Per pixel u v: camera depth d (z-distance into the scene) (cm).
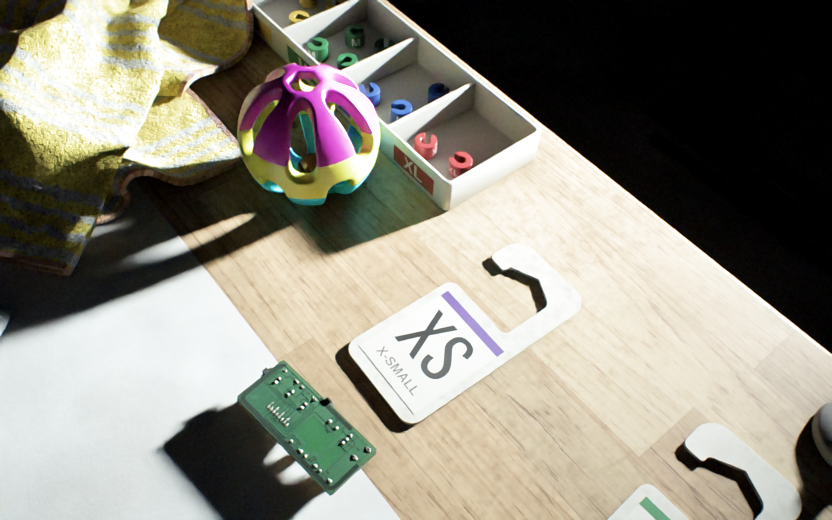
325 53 52.5
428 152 47.0
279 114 39.1
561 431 37.2
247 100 40.9
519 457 36.3
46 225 41.3
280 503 34.3
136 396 37.1
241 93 51.1
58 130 42.1
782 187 173.4
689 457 36.7
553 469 36.0
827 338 148.7
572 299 41.8
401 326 40.1
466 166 45.9
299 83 44.1
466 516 34.4
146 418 36.4
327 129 39.3
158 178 43.6
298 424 35.4
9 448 35.2
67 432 35.8
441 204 45.2
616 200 46.8
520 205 46.2
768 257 160.6
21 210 41.4
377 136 42.4
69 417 36.3
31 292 40.5
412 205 45.7
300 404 36.0
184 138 47.6
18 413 36.3
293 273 42.2
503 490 35.2
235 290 41.3
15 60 43.1
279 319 40.3
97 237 42.9
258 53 53.7
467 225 45.0
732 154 179.3
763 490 35.6
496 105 48.7
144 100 46.1
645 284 43.0
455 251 43.7
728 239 163.1
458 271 42.9
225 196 45.4
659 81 194.5
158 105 49.3
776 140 183.1
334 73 41.5
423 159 44.5
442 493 35.0
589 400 38.3
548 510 34.8
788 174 172.6
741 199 167.4
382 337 39.7
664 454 36.7
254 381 37.9
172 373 38.0
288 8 56.6
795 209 166.0
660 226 45.7
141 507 33.9
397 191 46.4
